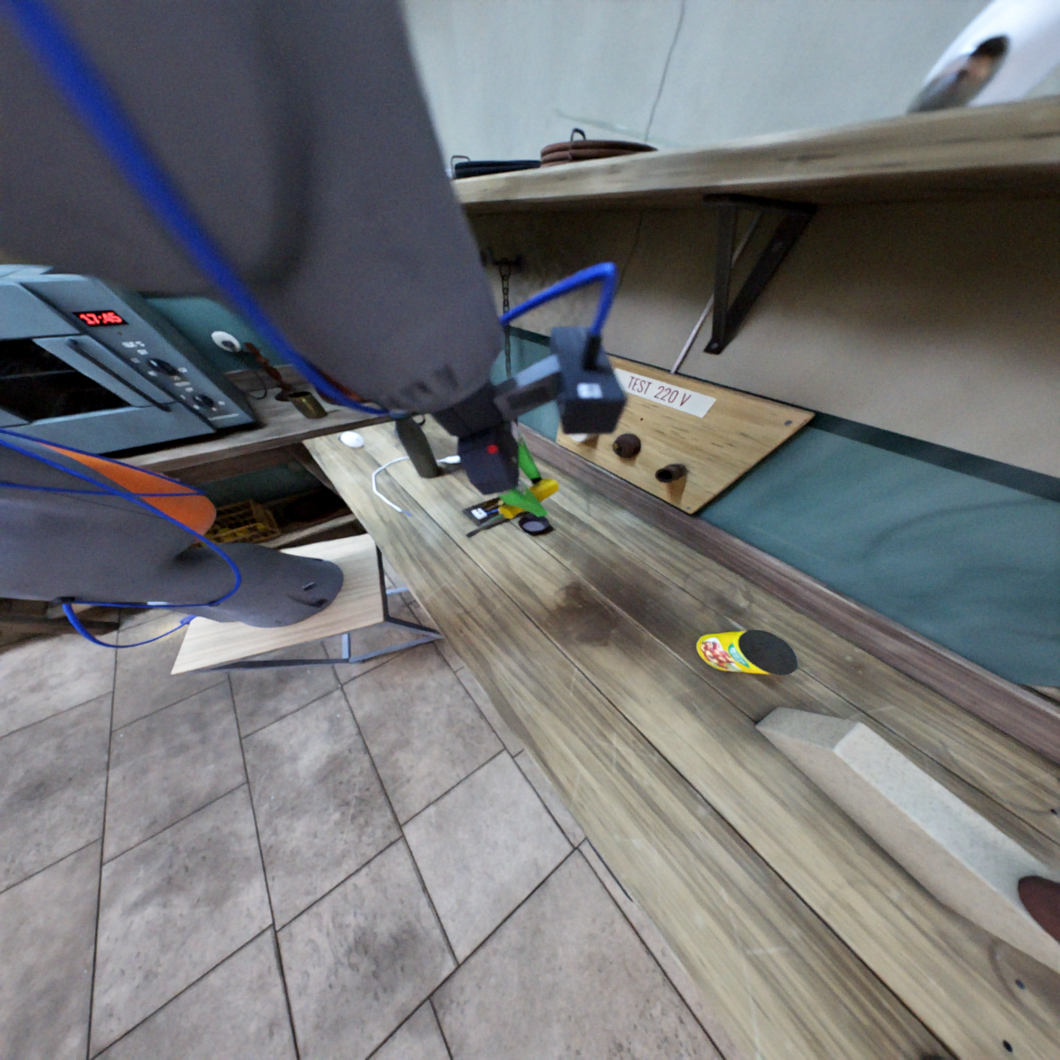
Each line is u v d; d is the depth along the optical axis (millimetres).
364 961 672
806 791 335
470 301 108
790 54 208
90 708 1010
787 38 206
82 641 1171
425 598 501
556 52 295
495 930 708
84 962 663
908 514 323
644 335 410
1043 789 340
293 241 69
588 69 286
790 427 336
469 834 817
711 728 376
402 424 583
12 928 692
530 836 817
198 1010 625
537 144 358
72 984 643
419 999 640
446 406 154
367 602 626
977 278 210
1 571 265
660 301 369
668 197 217
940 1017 238
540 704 391
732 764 351
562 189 246
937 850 246
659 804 325
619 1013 633
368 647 1178
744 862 296
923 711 395
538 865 780
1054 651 306
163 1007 628
